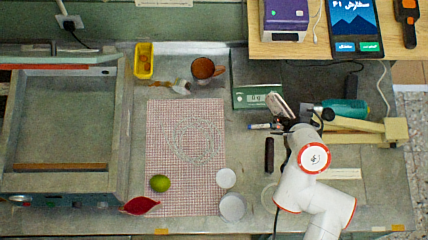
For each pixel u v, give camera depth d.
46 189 1.482
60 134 1.627
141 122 1.839
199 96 1.892
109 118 1.657
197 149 1.808
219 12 1.758
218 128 1.843
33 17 1.764
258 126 1.839
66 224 1.684
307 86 1.931
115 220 1.698
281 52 1.534
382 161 1.828
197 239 2.452
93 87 1.697
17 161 1.585
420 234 2.614
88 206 1.711
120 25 1.826
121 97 1.608
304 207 1.211
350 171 1.738
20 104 1.636
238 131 1.845
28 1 1.671
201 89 1.903
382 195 1.711
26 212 1.693
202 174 1.773
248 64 1.898
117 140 1.552
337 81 1.946
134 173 1.764
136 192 1.738
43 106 1.661
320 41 1.556
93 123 1.647
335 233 1.186
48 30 1.849
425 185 2.719
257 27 1.564
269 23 1.435
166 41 1.921
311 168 1.185
